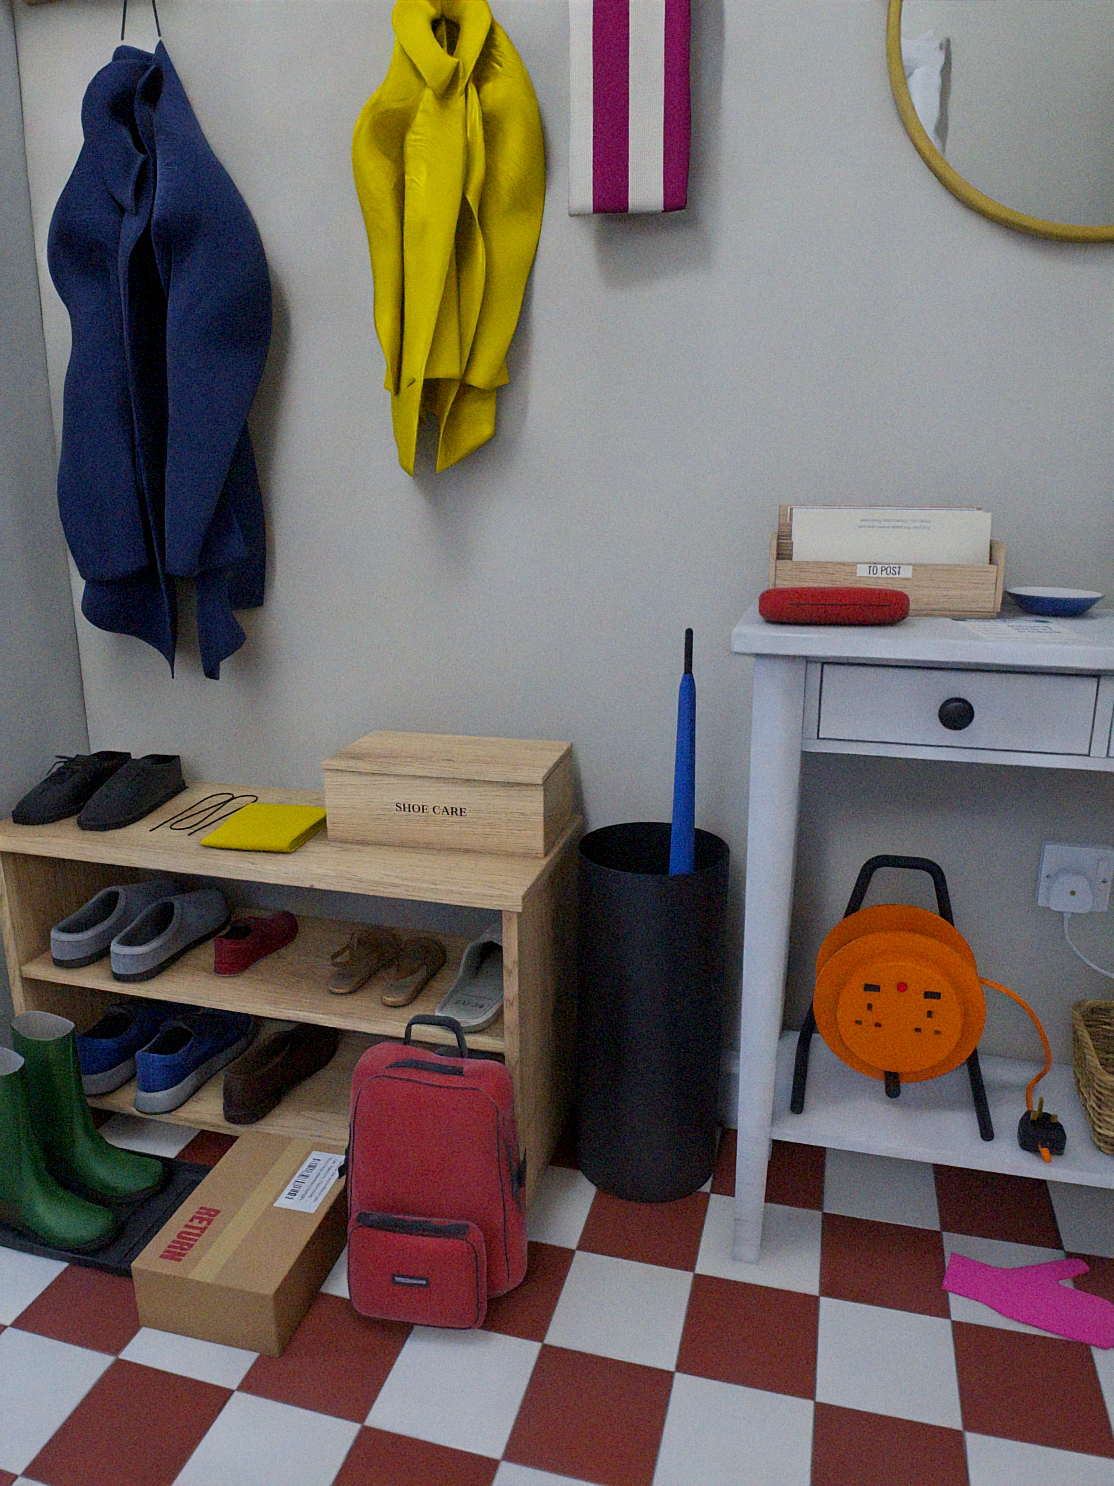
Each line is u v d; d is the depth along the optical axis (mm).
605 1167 1375
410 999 1357
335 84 1328
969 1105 1248
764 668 1065
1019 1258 1262
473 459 1404
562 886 1415
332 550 1493
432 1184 1142
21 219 1468
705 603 1369
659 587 1380
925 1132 1197
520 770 1292
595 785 1475
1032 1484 968
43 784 1469
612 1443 1020
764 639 1033
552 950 1384
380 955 1450
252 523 1460
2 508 1479
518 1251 1180
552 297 1323
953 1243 1289
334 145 1348
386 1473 987
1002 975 1386
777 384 1278
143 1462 994
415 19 1195
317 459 1465
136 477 1446
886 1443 1016
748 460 1309
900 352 1231
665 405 1320
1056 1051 1392
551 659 1446
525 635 1447
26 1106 1269
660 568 1374
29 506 1529
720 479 1324
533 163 1259
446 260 1219
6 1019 1549
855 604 1048
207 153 1276
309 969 1452
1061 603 1130
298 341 1429
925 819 1362
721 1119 1538
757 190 1228
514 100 1217
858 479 1280
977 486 1245
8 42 1414
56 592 1597
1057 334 1182
